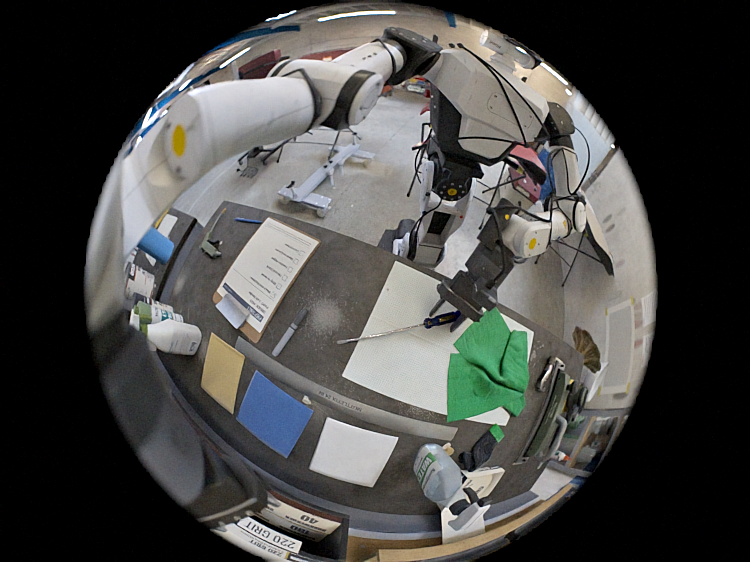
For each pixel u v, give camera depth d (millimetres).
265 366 357
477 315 329
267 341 380
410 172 1814
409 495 257
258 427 304
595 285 866
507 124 177
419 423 332
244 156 1859
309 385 352
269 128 77
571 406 265
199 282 415
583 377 711
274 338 384
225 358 352
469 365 376
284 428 312
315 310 408
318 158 1870
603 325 636
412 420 334
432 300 424
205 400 307
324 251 454
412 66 137
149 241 295
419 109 2784
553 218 229
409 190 1632
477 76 100
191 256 442
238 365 351
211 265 433
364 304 417
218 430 282
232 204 511
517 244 234
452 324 396
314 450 304
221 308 371
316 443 311
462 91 148
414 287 432
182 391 297
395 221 1570
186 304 389
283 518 100
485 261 281
